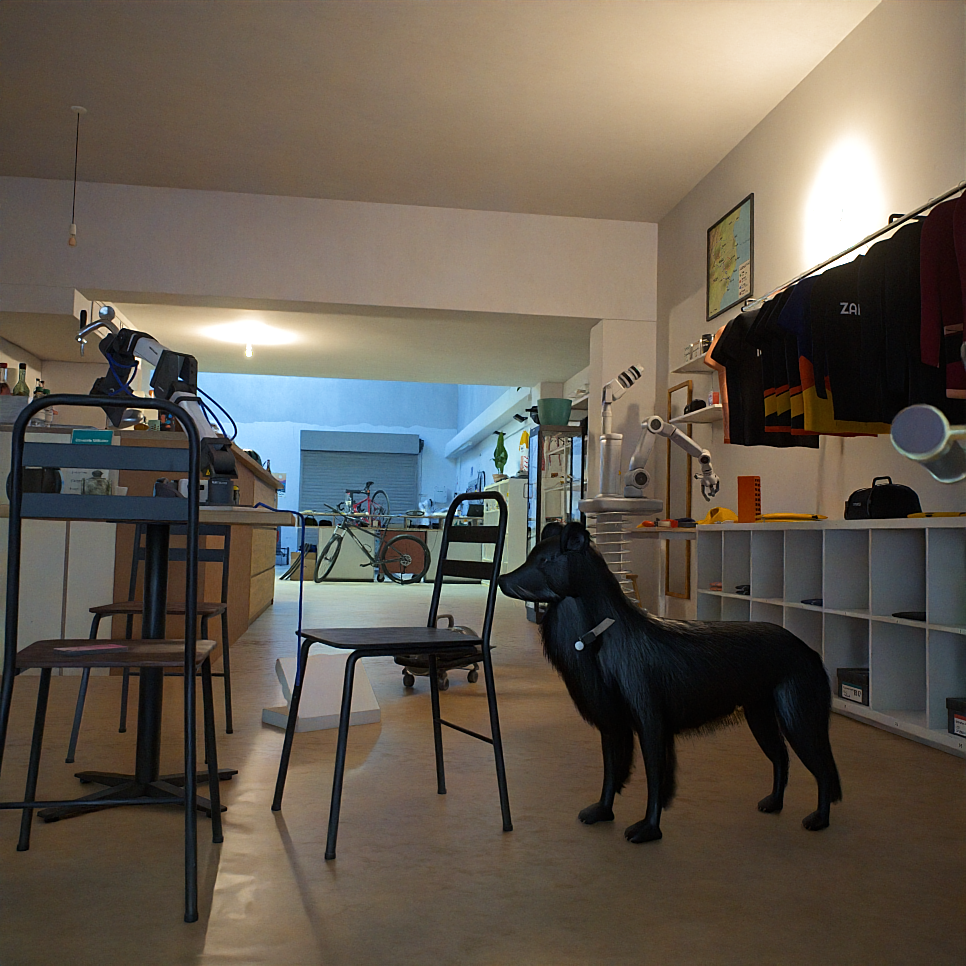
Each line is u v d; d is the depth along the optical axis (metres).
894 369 3.294
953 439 0.767
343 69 5.373
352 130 6.179
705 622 2.404
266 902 1.826
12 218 7.112
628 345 7.736
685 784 2.796
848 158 4.835
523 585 2.274
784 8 4.657
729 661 2.332
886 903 1.897
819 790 2.400
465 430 19.026
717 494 6.389
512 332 8.980
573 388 11.262
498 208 7.572
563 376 11.322
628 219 7.757
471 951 1.631
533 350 9.810
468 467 20.612
